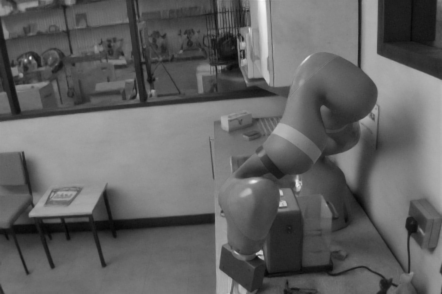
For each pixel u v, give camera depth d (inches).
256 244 36.87
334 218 45.48
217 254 52.87
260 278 38.45
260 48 65.44
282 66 57.10
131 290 96.18
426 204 39.35
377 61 51.06
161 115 110.58
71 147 113.33
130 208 121.32
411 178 43.79
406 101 43.63
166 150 114.50
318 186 54.58
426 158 39.87
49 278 101.66
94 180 117.46
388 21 47.34
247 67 85.29
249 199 34.65
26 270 102.87
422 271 41.64
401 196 46.84
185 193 119.84
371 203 57.72
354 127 49.63
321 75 37.31
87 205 101.09
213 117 111.24
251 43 66.12
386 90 49.09
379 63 50.46
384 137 51.11
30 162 114.74
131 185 118.38
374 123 53.72
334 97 37.24
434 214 37.40
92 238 119.88
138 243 116.04
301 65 38.98
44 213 98.20
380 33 48.63
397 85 45.64
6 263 108.50
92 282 99.70
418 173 41.95
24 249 115.33
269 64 57.03
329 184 54.24
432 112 37.86
